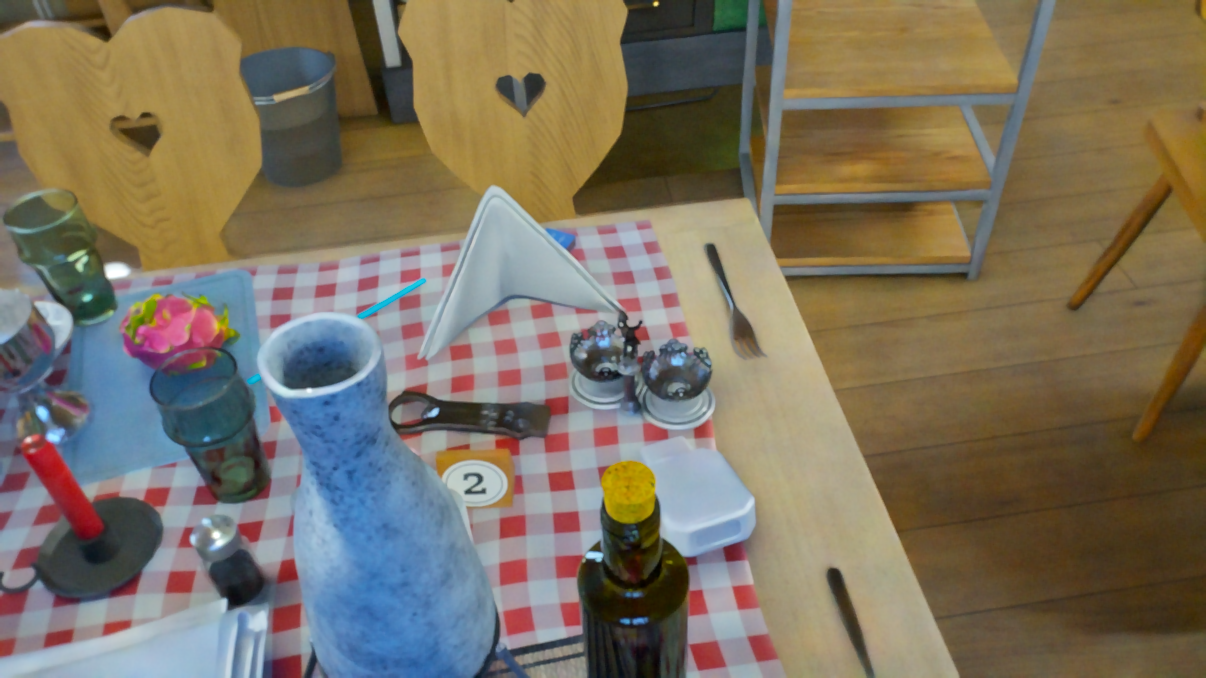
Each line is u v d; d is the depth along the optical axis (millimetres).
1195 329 1688
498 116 1441
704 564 794
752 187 2422
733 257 1072
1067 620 1583
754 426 897
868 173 2047
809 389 927
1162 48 2875
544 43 1389
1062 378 1960
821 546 802
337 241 2387
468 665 608
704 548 773
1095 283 2026
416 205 2480
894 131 2155
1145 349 2007
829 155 2100
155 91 1367
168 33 1330
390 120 2779
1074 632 1567
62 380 980
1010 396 1932
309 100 2400
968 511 1742
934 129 2153
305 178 2546
